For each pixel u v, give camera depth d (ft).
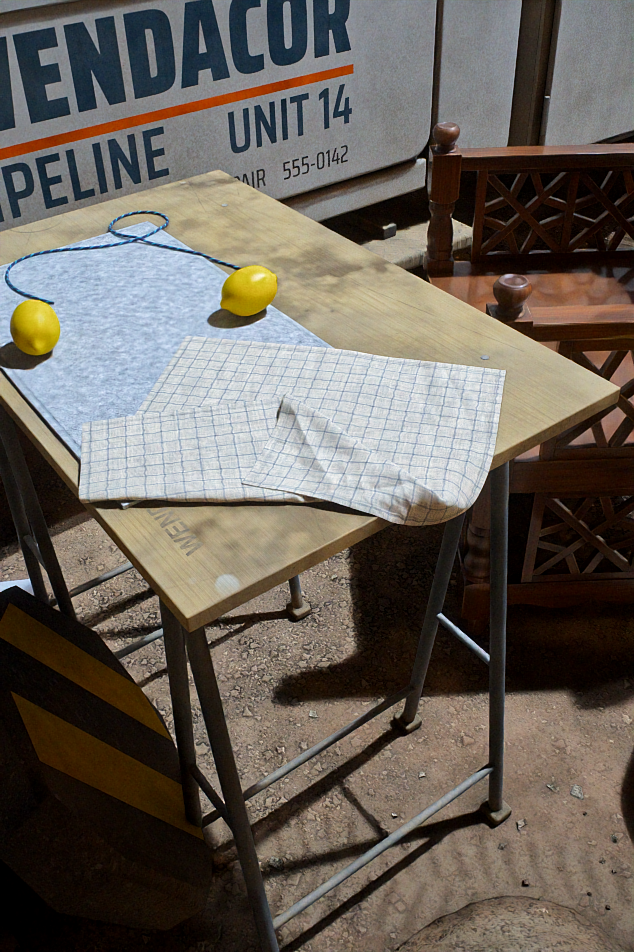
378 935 4.255
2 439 4.168
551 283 6.299
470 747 5.040
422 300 3.601
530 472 4.816
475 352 3.291
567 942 3.850
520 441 2.879
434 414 2.993
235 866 4.541
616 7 7.046
